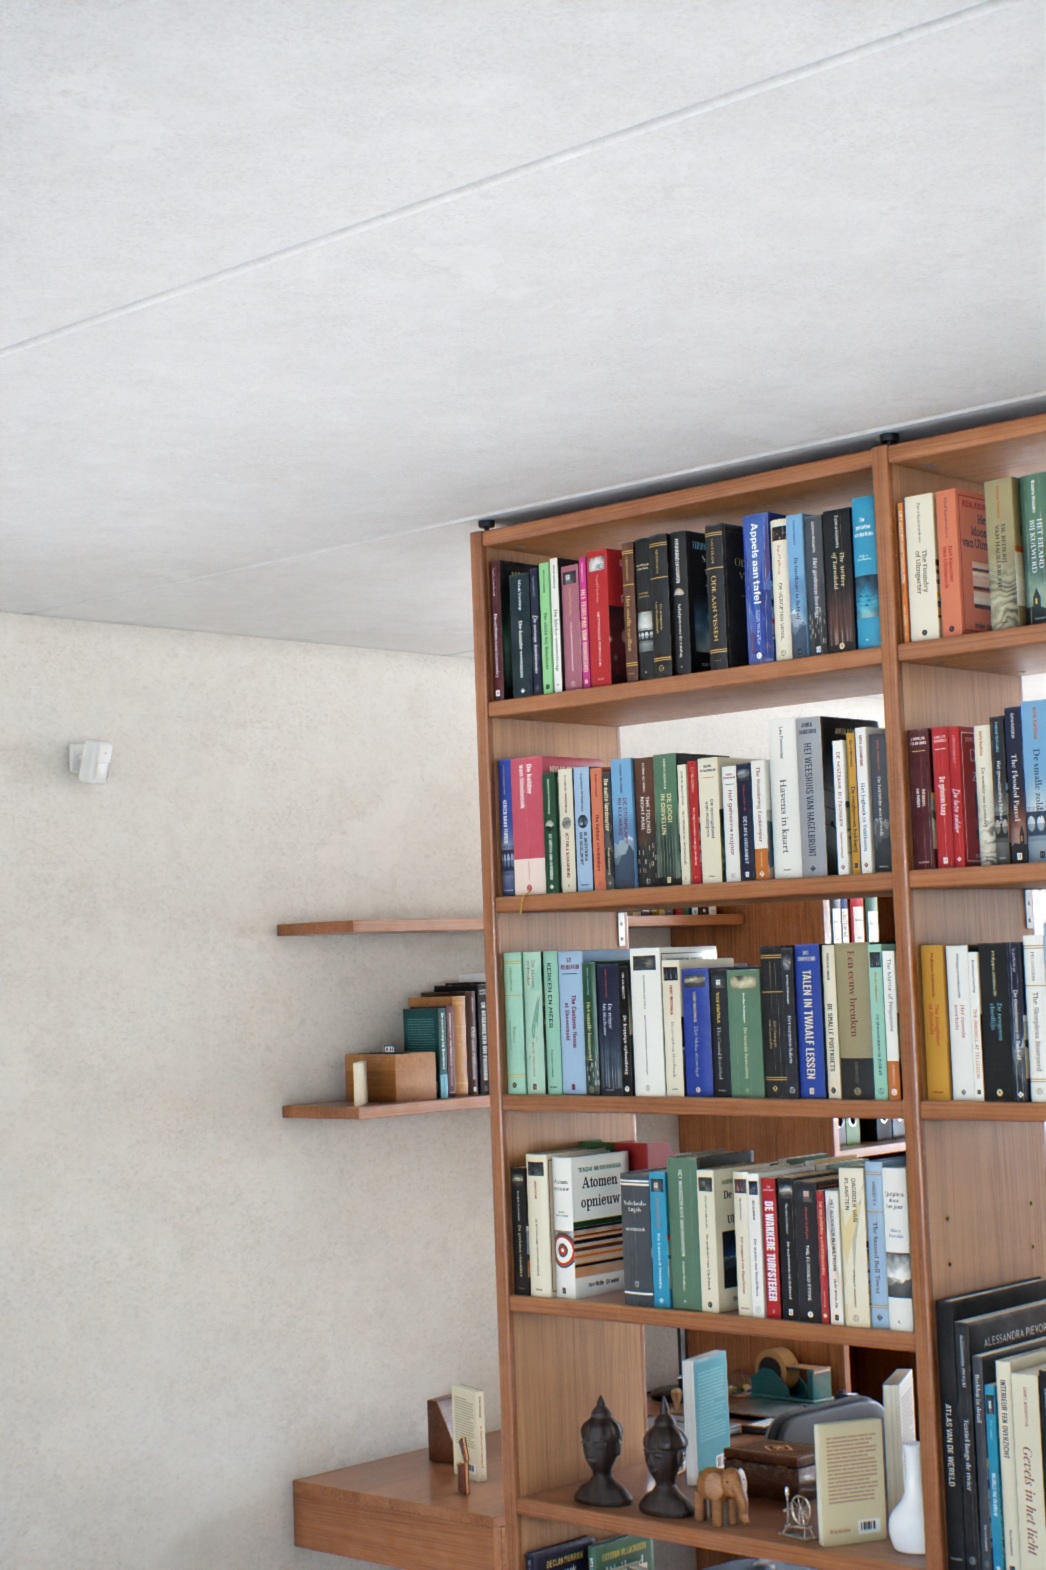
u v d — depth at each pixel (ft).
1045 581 10.620
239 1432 16.589
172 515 12.608
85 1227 15.781
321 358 9.492
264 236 7.894
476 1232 18.457
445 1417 17.331
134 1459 15.918
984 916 11.451
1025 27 6.338
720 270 8.478
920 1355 10.861
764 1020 11.591
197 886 16.712
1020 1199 11.480
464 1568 15.705
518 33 6.252
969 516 11.028
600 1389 13.122
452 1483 16.600
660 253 8.247
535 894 12.640
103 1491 15.715
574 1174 12.479
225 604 15.701
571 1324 12.993
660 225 7.933
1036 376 10.231
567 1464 12.879
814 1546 11.314
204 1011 16.666
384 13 6.089
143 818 16.412
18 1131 15.458
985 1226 11.237
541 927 13.077
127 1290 15.989
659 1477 12.081
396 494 12.268
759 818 11.643
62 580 14.526
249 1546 16.572
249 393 10.021
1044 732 10.577
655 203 7.700
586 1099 12.327
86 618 16.087
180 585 14.872
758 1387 19.232
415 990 18.188
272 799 17.287
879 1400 21.719
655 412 10.642
